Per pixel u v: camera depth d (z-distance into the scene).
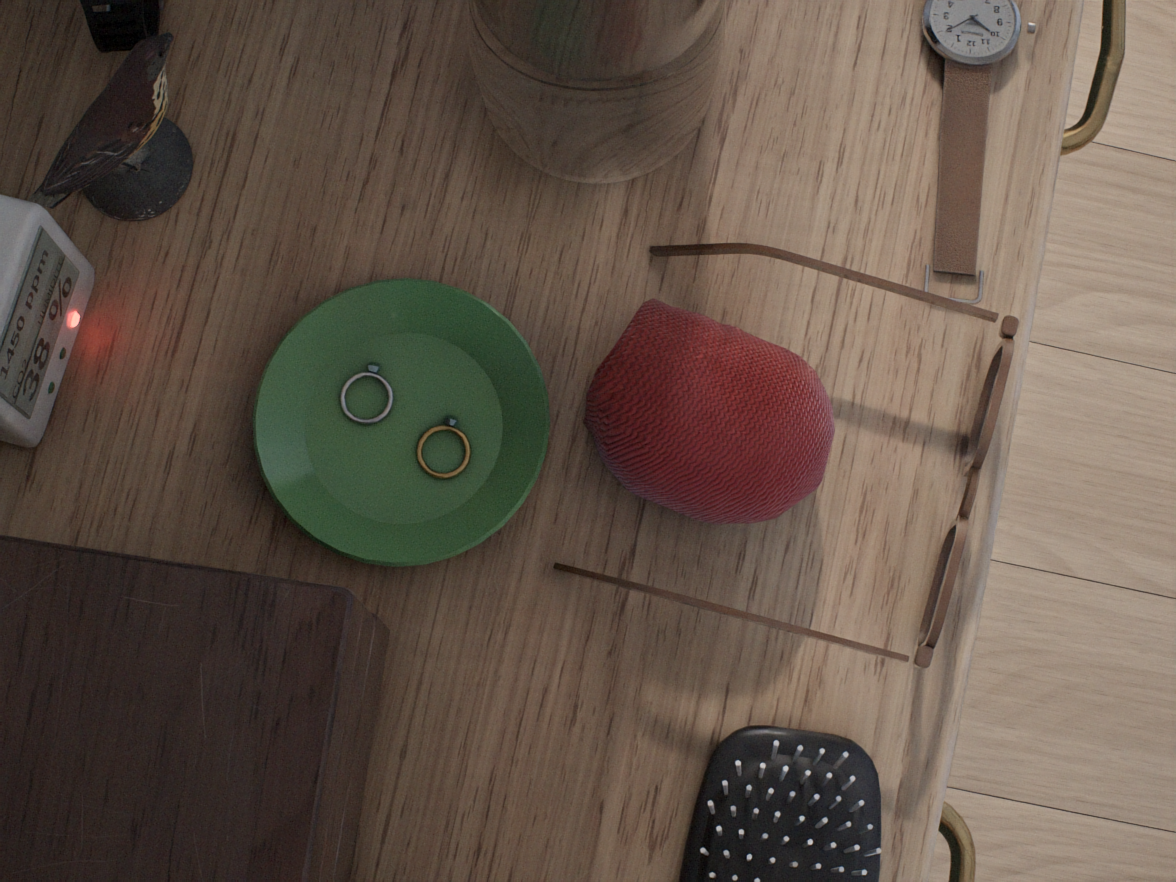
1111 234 1.721
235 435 0.768
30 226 0.692
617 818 0.738
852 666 0.748
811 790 0.723
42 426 0.761
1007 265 0.780
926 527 0.759
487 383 0.766
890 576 0.755
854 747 0.732
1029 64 0.797
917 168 0.788
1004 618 1.654
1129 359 1.698
